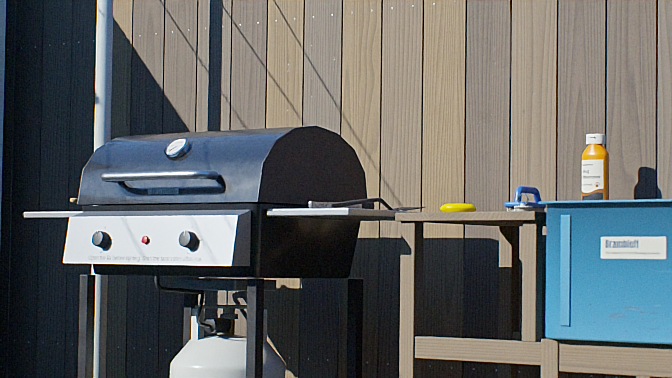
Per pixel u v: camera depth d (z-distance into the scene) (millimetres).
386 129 4412
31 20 5342
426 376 4291
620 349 3324
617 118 3974
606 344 3344
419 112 4346
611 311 3316
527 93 4138
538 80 4119
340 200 3998
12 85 5386
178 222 3826
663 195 3887
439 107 4306
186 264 3780
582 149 4031
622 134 3963
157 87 4964
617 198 3964
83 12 5187
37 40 5318
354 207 3896
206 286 4033
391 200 4390
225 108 4785
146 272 3990
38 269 5263
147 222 3890
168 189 3927
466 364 4215
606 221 3333
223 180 3821
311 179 3905
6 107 5399
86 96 5160
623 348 3319
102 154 4140
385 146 4411
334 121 4526
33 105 5316
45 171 5264
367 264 4431
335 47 4536
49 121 5263
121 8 5079
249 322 3748
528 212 3474
